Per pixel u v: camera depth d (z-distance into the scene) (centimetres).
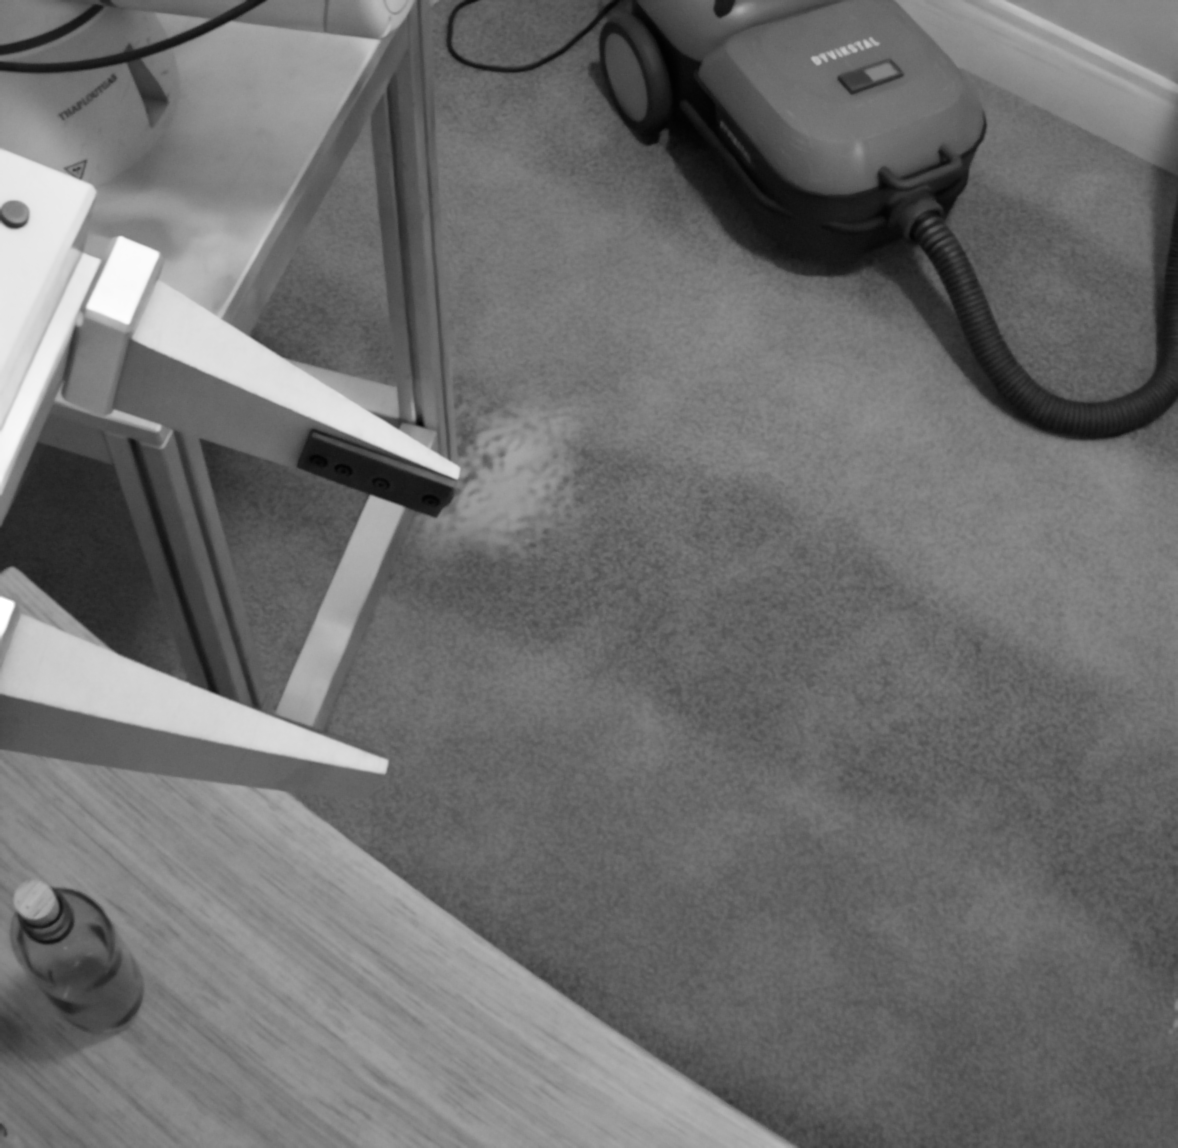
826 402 187.6
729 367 189.8
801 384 189.0
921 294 199.7
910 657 166.1
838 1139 131.4
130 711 29.5
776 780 155.6
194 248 107.2
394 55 127.1
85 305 33.9
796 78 191.1
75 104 106.7
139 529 105.7
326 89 118.4
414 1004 62.5
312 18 97.8
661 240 202.1
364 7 96.3
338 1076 60.0
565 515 174.4
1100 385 192.4
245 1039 60.5
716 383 188.1
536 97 217.2
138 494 102.7
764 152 190.2
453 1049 61.4
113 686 29.6
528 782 153.2
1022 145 218.9
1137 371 194.3
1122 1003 141.7
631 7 211.2
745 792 154.5
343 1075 60.0
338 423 35.8
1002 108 223.4
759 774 155.9
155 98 114.2
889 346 193.9
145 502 103.2
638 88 207.4
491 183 206.1
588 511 175.0
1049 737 160.9
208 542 109.4
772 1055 136.6
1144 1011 141.2
